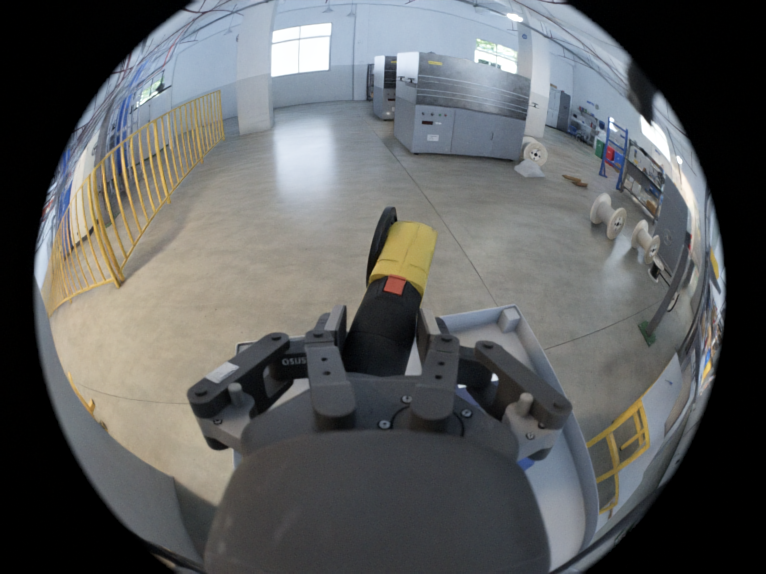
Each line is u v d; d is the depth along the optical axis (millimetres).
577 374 1244
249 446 66
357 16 4821
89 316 1326
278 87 6222
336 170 2867
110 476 203
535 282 1739
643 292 1735
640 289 1761
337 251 1878
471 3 2643
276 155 3313
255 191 2542
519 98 2802
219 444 84
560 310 1568
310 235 2002
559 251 2018
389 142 3676
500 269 1812
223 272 1714
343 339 164
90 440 212
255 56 3299
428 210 2300
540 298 1636
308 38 5304
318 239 1969
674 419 501
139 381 1093
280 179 2725
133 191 3095
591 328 1464
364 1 4297
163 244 1957
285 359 123
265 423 76
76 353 1023
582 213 2616
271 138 4000
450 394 81
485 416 83
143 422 934
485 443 71
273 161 3146
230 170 3035
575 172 3825
